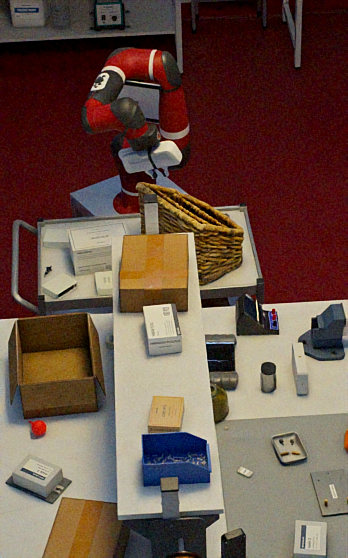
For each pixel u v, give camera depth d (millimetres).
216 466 3145
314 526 3367
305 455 3622
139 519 3042
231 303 4806
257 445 3672
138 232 4608
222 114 6899
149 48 7523
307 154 6556
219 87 7132
